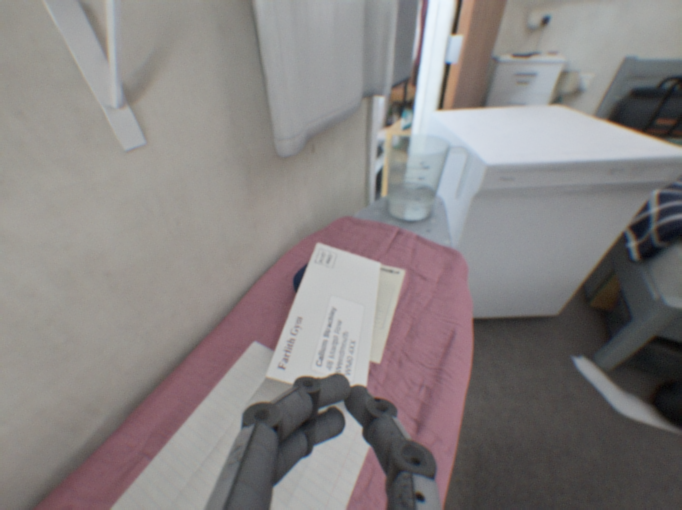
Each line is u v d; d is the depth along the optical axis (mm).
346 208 765
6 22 177
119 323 294
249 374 332
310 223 606
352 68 459
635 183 855
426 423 278
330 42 387
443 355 336
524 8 1994
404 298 414
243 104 360
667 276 1003
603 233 1015
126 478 259
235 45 326
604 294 1370
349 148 678
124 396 322
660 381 1143
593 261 1107
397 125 1936
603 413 1061
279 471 127
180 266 342
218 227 379
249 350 357
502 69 1910
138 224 284
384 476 252
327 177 618
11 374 227
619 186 867
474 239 1026
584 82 2034
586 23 1902
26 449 250
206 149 330
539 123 1077
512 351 1274
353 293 388
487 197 911
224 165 359
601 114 2081
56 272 235
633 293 1109
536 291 1223
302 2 329
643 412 1054
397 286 433
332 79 419
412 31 2098
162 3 250
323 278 393
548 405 1091
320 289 379
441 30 1229
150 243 300
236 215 403
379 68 574
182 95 288
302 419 136
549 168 816
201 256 366
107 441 283
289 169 486
